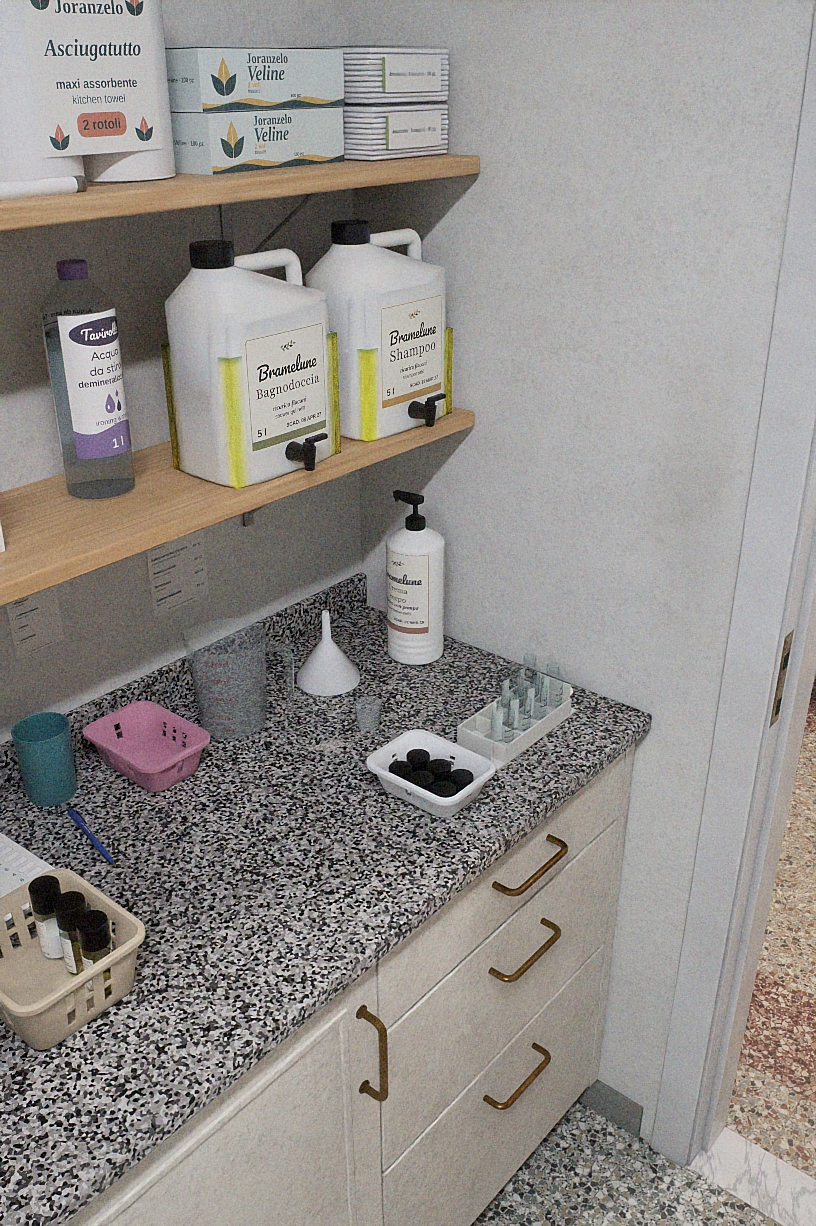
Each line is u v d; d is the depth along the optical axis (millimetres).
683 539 1491
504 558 1714
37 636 1446
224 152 1228
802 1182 1902
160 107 1151
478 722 1567
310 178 1253
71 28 1047
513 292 1529
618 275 1415
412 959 1319
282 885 1284
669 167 1319
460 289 1587
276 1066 1157
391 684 1701
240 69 1219
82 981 1048
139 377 1453
